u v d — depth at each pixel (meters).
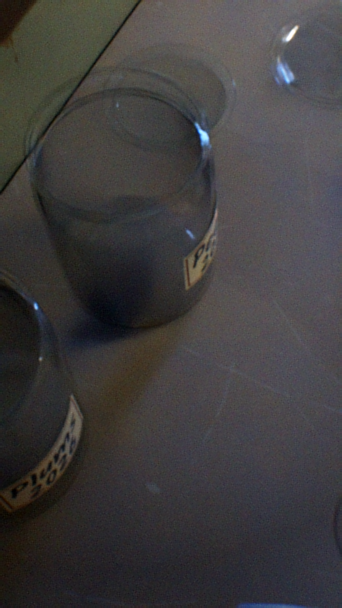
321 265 0.564
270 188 0.602
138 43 0.695
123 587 0.468
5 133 0.609
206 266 0.526
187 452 0.505
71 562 0.478
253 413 0.514
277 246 0.575
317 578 0.460
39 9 0.587
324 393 0.516
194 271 0.511
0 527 0.493
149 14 0.712
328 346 0.532
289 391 0.519
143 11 0.714
